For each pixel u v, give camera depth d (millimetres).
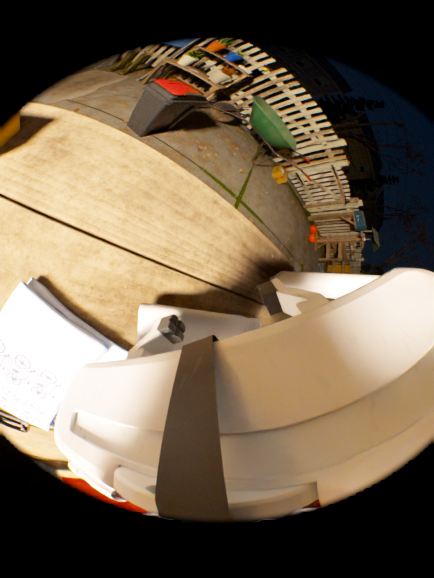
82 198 100
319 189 2176
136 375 52
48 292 86
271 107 883
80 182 94
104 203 117
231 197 1358
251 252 276
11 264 60
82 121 58
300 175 2029
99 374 58
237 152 1374
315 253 3388
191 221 189
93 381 53
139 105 391
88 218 109
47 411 50
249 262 274
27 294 67
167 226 168
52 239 89
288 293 76
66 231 97
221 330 153
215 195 211
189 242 190
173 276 179
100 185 109
